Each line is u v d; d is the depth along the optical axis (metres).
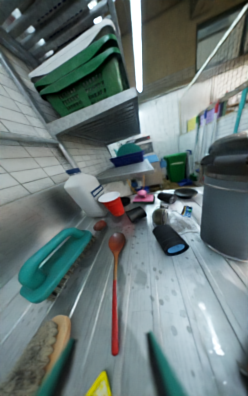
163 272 0.167
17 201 0.256
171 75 1.660
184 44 1.464
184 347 0.102
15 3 0.257
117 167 0.945
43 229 0.297
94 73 0.319
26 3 0.282
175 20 1.362
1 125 0.278
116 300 0.138
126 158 0.900
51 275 0.170
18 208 0.255
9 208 0.239
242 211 0.103
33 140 0.318
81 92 0.357
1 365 0.116
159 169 1.970
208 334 0.106
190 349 0.100
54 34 0.377
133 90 0.307
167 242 0.174
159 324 0.117
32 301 0.141
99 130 0.606
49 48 0.386
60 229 0.346
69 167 0.486
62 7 0.302
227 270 0.151
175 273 0.162
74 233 0.228
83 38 0.272
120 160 0.922
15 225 0.242
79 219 0.393
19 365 0.099
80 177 0.312
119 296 0.151
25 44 0.359
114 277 0.162
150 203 0.386
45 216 0.310
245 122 0.781
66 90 0.358
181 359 0.096
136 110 0.419
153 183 2.183
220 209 0.120
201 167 0.106
